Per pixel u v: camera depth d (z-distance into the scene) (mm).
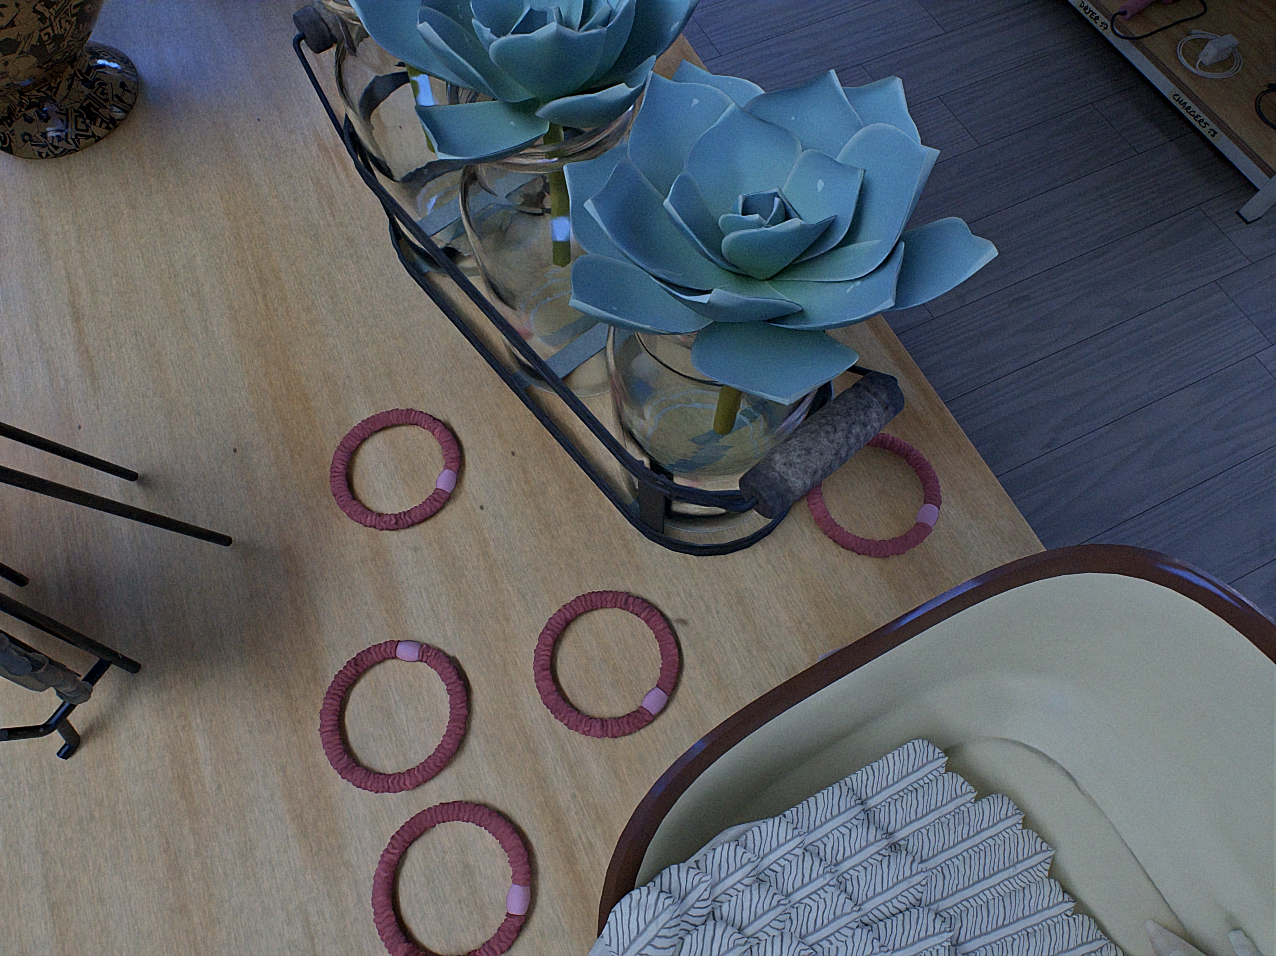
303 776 348
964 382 1547
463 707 352
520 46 225
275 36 535
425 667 366
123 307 449
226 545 387
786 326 196
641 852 241
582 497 397
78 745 354
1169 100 1827
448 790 345
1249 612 262
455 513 395
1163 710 302
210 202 478
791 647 366
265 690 363
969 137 1794
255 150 494
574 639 369
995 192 1730
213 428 417
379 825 340
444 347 434
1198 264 1645
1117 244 1669
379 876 324
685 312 228
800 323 208
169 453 412
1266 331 1578
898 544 375
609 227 207
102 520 398
